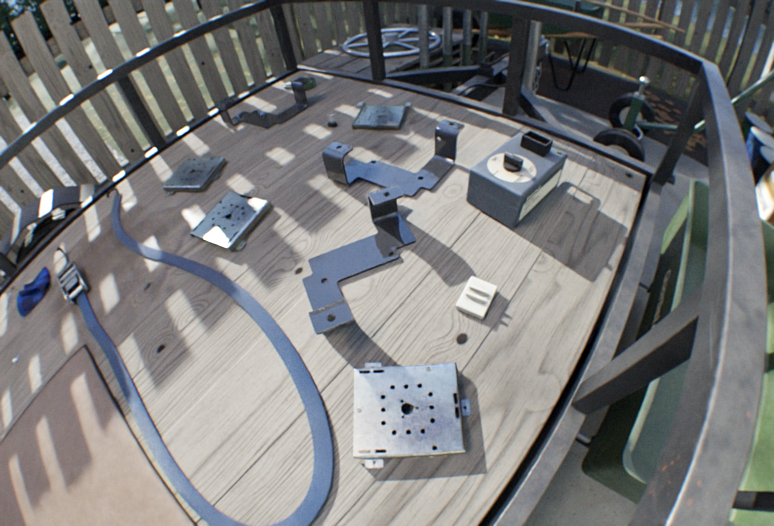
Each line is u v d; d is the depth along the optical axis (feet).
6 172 2.738
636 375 0.855
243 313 1.757
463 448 1.199
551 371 1.398
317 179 2.352
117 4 2.794
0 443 1.287
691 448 0.347
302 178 2.381
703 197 2.215
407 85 3.081
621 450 1.300
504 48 7.925
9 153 1.775
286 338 1.616
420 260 1.828
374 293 1.736
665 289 1.948
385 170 2.289
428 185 2.152
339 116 2.877
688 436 0.374
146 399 1.497
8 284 2.192
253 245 2.039
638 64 6.083
